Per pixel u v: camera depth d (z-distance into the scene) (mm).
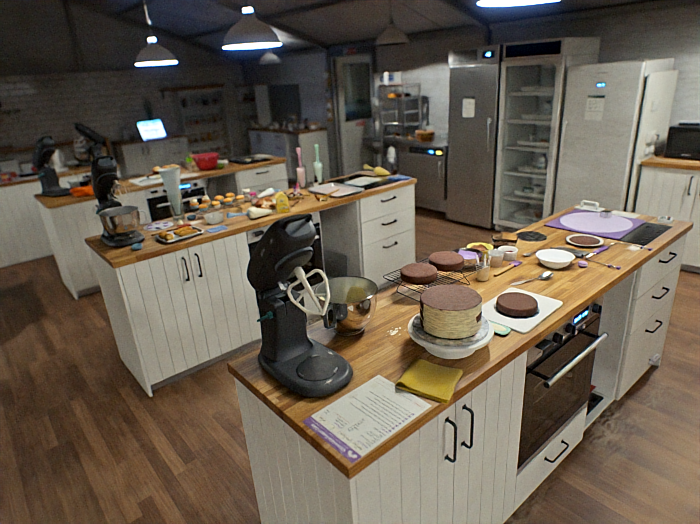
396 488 1321
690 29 4122
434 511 1497
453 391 1370
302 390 1387
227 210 3455
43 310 4236
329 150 8480
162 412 2807
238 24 3001
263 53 9097
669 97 4205
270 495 1684
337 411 1327
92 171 2774
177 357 2998
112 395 2995
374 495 1259
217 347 3171
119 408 2869
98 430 2697
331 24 6598
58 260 4597
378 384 1429
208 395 2929
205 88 9085
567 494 2095
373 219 3828
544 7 4814
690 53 4170
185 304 2944
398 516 1364
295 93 8789
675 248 2506
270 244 1332
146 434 2639
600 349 2488
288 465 1464
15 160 7467
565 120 4348
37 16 7555
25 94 7569
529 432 1838
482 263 2074
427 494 1442
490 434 1621
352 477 1153
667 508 1999
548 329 1680
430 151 5699
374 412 1313
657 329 2670
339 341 1673
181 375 3118
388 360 1544
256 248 1417
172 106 9064
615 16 4522
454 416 1431
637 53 4469
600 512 2002
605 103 4093
